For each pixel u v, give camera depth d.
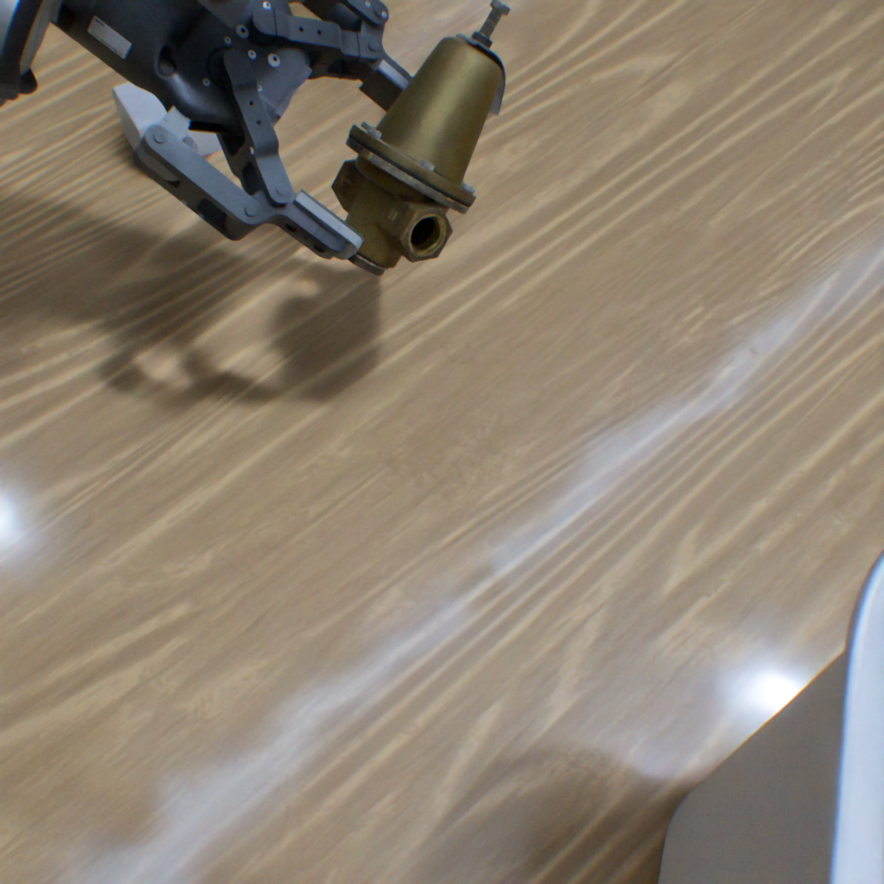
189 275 0.638
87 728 0.507
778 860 0.272
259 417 0.592
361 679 0.522
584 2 0.765
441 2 0.761
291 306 0.629
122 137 0.691
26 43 0.358
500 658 0.529
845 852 0.195
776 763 0.298
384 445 0.586
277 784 0.497
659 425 0.596
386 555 0.554
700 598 0.547
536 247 0.656
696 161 0.694
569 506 0.571
